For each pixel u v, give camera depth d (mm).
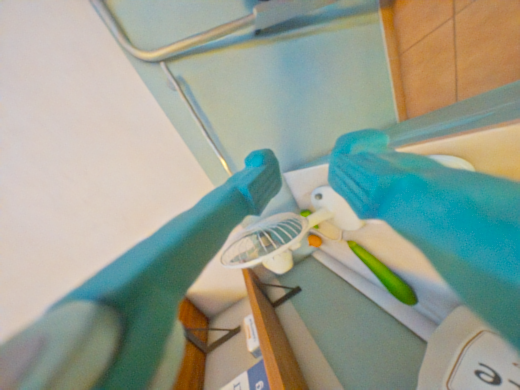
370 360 311
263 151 66
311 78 532
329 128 596
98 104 366
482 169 145
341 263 565
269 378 216
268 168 64
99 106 367
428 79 603
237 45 439
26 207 358
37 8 310
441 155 159
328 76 553
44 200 366
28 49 316
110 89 368
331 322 404
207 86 433
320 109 567
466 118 217
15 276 374
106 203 407
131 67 373
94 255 419
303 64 514
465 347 171
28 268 379
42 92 333
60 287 407
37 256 380
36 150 346
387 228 285
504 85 439
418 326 323
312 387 308
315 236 592
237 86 459
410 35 580
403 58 628
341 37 541
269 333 288
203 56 417
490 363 150
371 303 410
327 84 557
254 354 324
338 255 550
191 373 371
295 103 530
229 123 471
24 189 351
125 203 421
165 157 432
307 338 392
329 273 557
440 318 299
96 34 344
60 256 395
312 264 634
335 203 337
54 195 370
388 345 322
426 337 304
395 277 321
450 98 584
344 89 585
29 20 309
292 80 511
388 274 327
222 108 456
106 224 415
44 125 343
